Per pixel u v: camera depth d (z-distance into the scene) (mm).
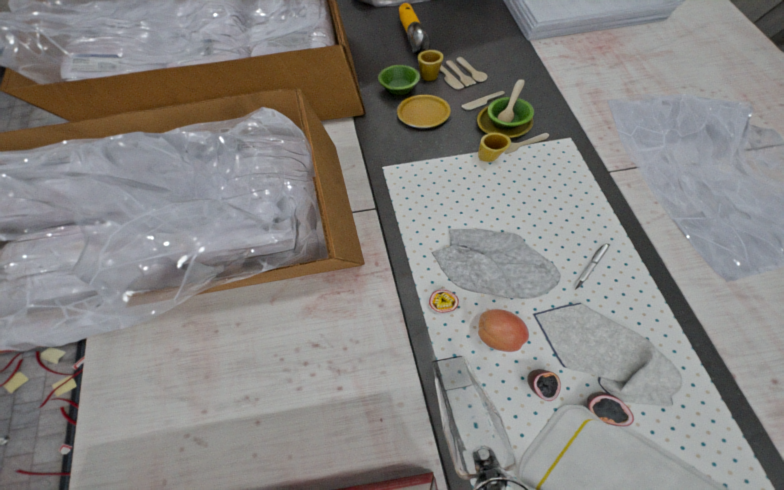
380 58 575
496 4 620
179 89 397
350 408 364
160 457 352
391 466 341
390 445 349
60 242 320
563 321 386
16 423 1102
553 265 408
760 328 381
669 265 413
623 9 541
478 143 497
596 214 442
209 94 415
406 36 594
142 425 364
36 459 1059
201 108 349
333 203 331
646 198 451
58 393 1134
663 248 422
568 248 425
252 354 389
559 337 380
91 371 389
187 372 384
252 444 353
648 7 546
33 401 1127
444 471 341
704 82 527
